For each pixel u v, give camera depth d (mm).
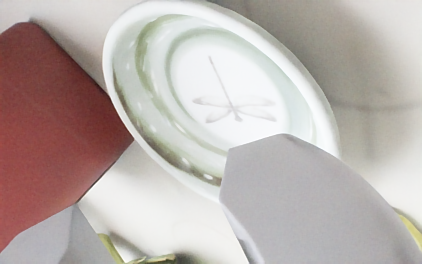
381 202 71
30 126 228
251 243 72
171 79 206
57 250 95
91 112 244
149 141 222
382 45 154
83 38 237
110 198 339
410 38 148
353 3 151
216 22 153
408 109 164
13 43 236
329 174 81
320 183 80
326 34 163
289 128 187
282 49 148
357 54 161
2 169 216
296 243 68
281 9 166
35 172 223
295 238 69
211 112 207
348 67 167
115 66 199
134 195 316
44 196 222
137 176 297
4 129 222
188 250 326
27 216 216
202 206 279
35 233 110
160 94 214
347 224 67
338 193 75
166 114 219
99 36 229
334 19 158
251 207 81
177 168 224
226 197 88
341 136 188
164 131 223
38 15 244
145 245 359
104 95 251
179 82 205
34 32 242
